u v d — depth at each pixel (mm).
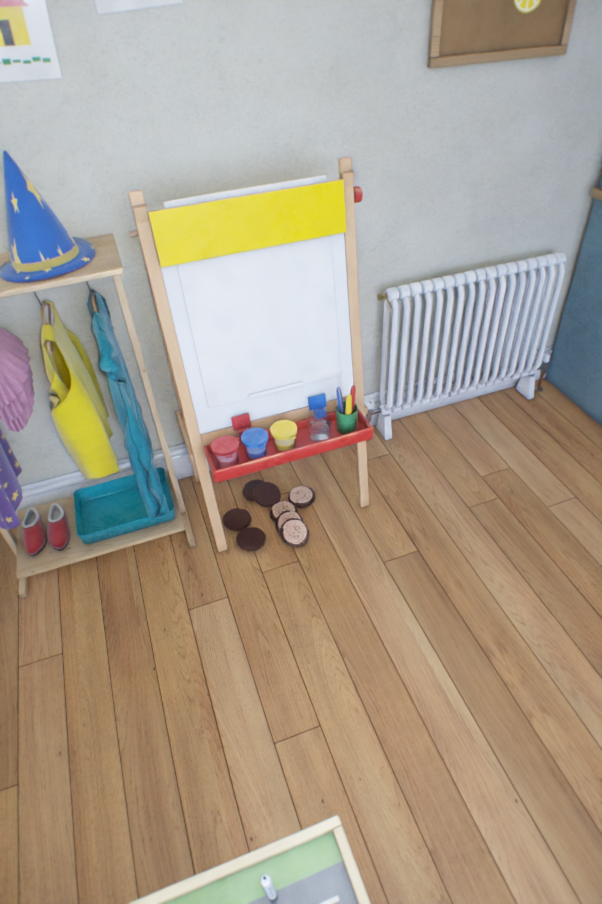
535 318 2339
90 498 2144
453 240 2119
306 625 1836
